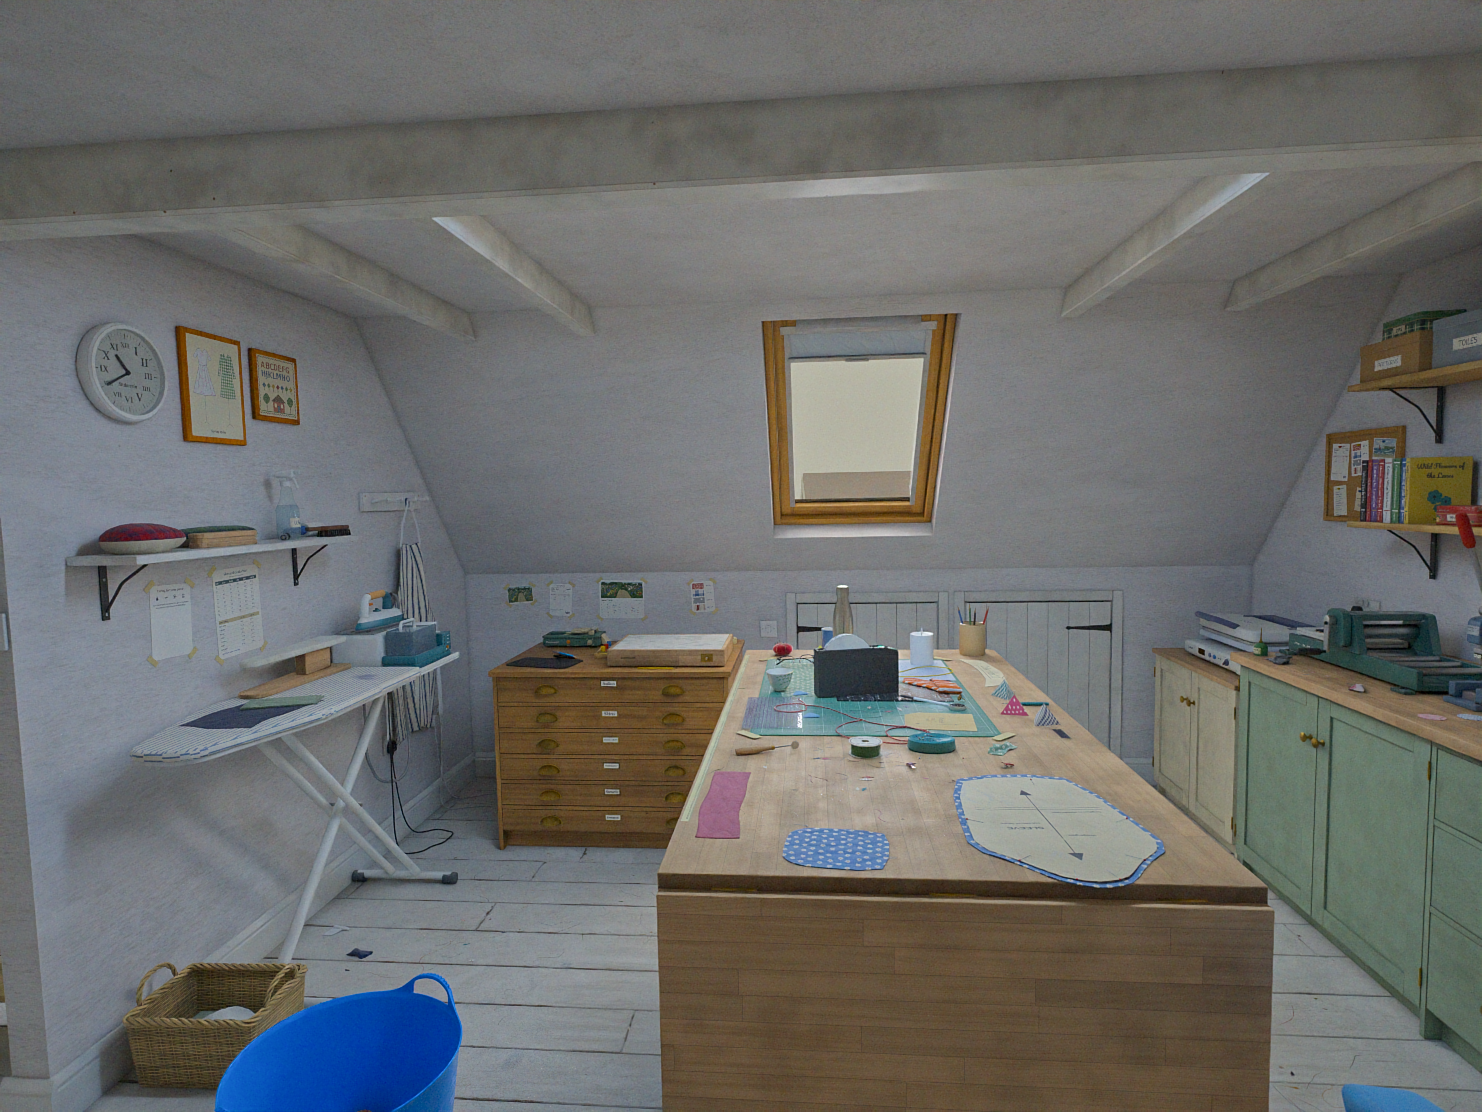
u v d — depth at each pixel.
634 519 4.033
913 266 2.744
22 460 1.928
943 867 1.268
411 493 3.770
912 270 2.794
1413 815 2.231
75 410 2.069
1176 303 3.096
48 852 1.980
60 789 2.013
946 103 1.528
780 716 2.119
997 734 1.936
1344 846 2.536
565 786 3.460
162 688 2.334
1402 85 1.455
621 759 3.429
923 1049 1.231
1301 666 2.863
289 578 2.908
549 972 2.599
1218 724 3.354
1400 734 2.276
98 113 1.558
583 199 1.647
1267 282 2.805
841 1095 1.248
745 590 4.252
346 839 3.240
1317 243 2.528
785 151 1.561
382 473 3.551
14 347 1.912
